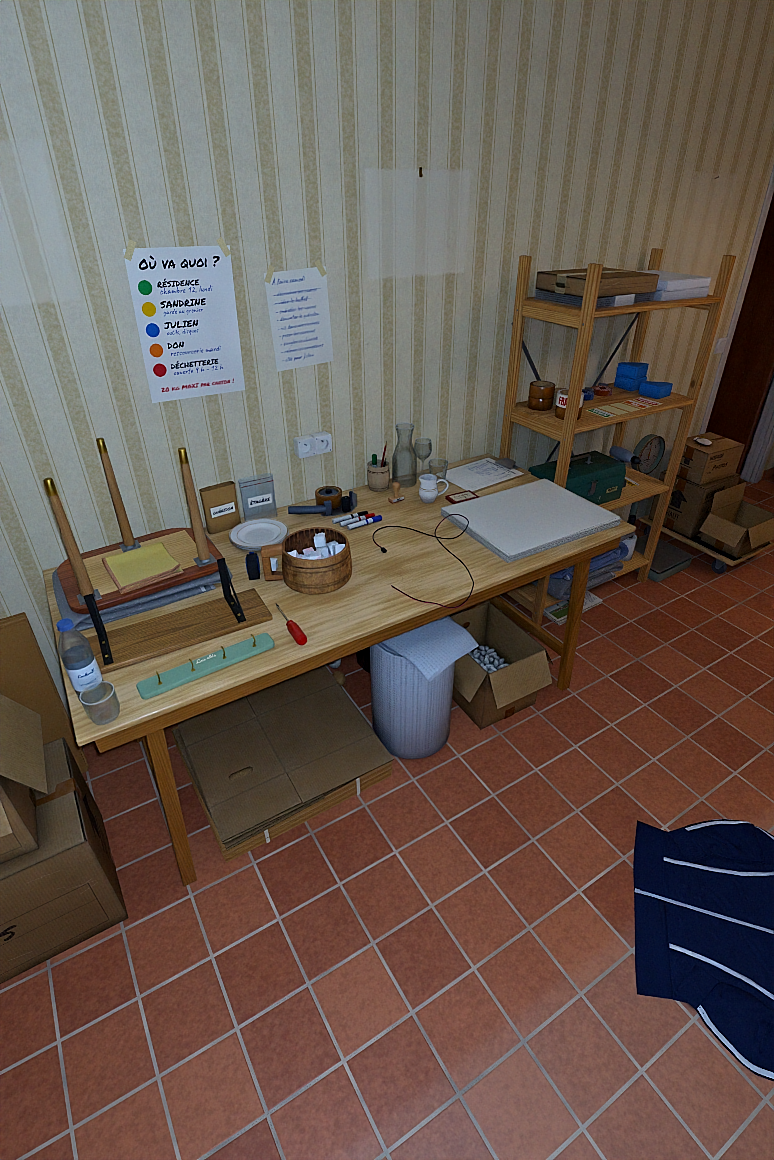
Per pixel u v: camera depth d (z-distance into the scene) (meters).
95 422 1.703
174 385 1.770
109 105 1.375
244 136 1.553
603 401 2.510
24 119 1.306
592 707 2.340
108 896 1.572
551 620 2.814
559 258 2.299
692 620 2.805
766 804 1.953
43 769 1.412
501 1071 1.356
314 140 1.647
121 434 1.758
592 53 1.953
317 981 1.525
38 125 1.325
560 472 2.307
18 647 1.817
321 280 1.851
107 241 1.507
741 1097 1.299
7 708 1.464
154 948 1.593
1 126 1.291
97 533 1.862
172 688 1.364
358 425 2.183
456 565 1.807
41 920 1.481
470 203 1.990
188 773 2.017
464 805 1.972
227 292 1.722
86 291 1.536
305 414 2.048
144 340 1.667
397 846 1.849
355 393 2.112
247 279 1.736
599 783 2.038
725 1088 1.315
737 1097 1.299
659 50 2.080
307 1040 1.413
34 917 1.463
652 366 2.917
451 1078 1.346
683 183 2.449
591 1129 1.261
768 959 1.540
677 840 1.839
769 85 2.437
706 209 2.594
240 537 1.921
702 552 3.331
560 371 2.597
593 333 2.593
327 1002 1.483
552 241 2.242
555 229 2.223
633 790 2.012
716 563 3.120
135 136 1.431
